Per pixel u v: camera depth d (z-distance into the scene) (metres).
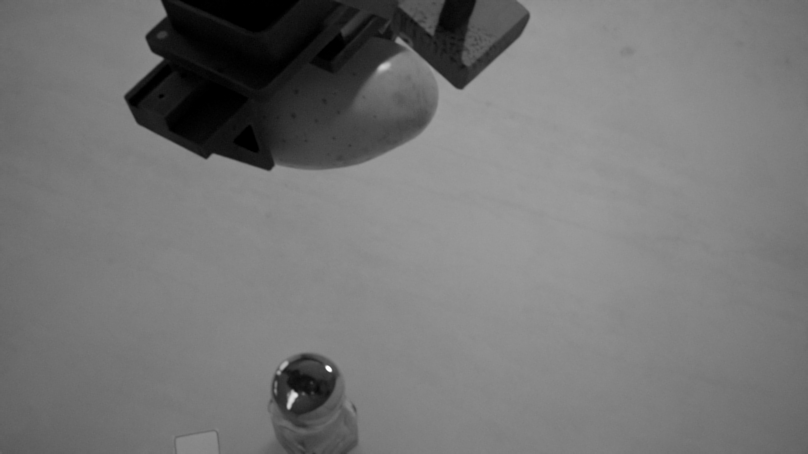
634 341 0.776
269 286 0.792
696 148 0.838
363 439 0.747
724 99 0.855
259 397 0.759
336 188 0.824
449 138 0.841
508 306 0.786
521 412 0.755
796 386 0.763
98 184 0.824
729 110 0.851
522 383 0.763
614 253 0.803
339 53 0.524
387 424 0.752
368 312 0.784
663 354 0.772
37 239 0.806
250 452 0.744
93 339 0.776
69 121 0.846
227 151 0.531
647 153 0.836
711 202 0.819
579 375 0.766
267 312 0.784
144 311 0.784
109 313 0.783
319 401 0.655
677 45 0.875
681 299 0.789
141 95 0.536
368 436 0.748
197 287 0.791
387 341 0.775
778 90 0.858
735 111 0.851
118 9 0.887
